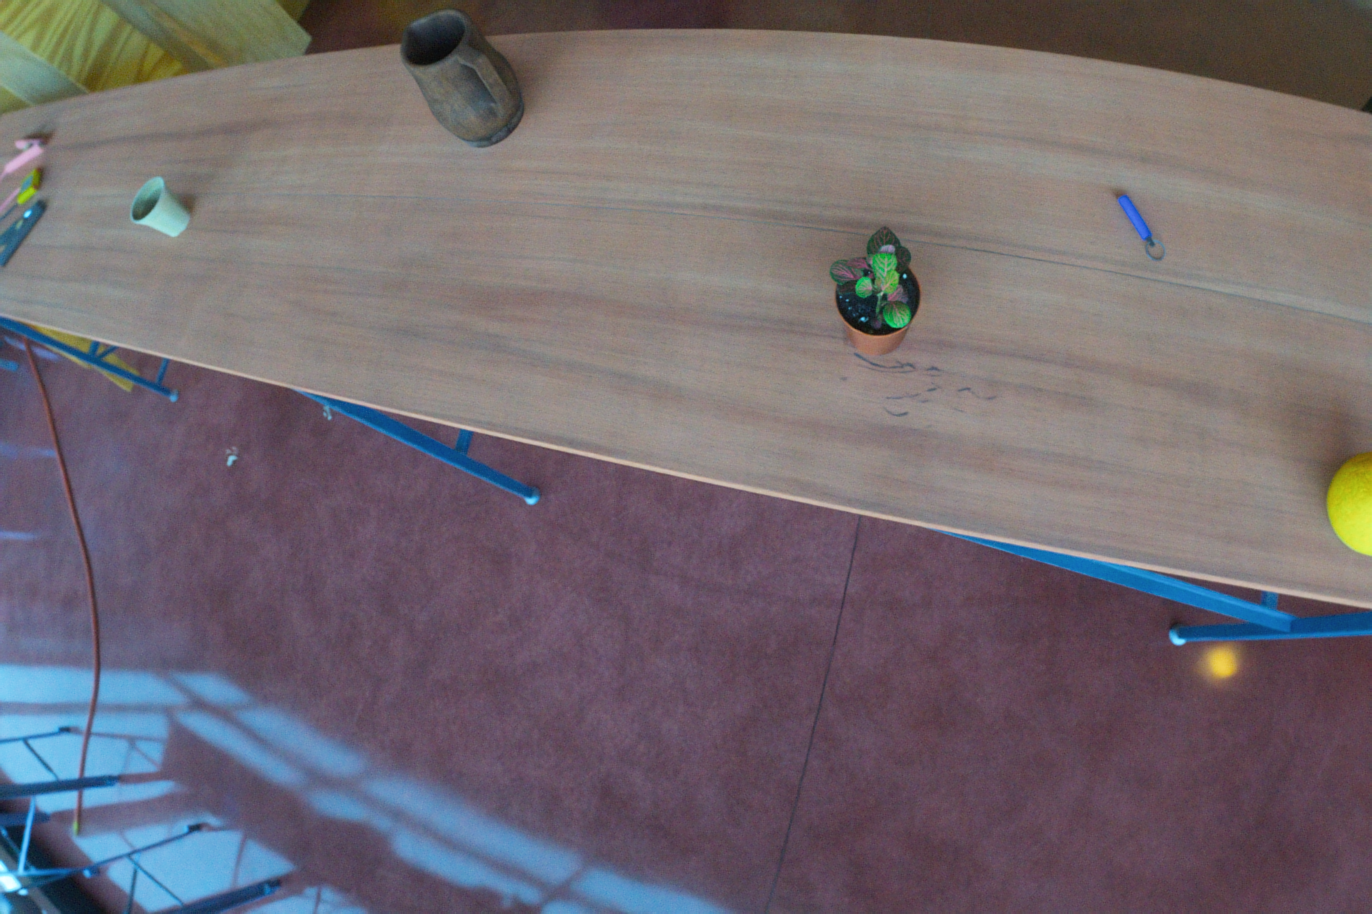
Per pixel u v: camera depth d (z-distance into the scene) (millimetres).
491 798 1779
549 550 1942
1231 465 620
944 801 1490
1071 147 766
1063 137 772
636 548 1878
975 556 1637
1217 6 1844
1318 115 681
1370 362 595
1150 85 758
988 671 1550
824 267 809
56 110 1576
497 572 1965
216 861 1936
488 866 1723
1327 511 559
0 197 1545
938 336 749
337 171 1092
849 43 893
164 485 2447
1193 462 633
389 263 995
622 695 1773
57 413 2811
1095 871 1338
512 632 1902
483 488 2053
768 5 2303
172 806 2040
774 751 1633
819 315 794
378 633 2012
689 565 1827
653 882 1608
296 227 1081
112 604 2368
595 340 862
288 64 1240
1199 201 703
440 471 2110
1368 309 609
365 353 958
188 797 2033
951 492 699
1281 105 700
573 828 1700
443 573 2010
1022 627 1557
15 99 1950
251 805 1961
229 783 2005
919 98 840
